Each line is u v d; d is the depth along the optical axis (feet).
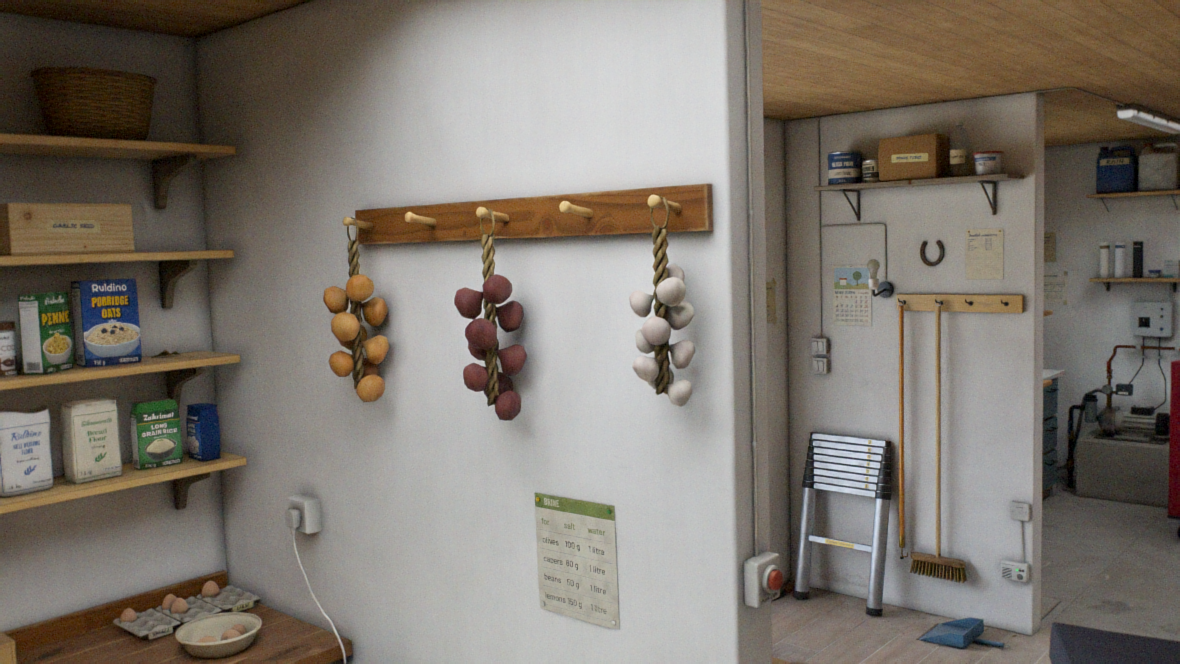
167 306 8.914
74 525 8.452
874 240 16.053
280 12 8.144
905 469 16.027
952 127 15.076
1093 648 11.363
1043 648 14.487
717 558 5.711
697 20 5.498
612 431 6.155
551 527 6.563
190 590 9.176
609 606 6.282
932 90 13.912
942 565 15.565
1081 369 23.719
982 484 15.225
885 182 15.128
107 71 7.796
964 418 15.325
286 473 8.659
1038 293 14.586
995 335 14.911
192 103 9.119
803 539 16.794
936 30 9.803
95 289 8.095
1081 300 23.593
